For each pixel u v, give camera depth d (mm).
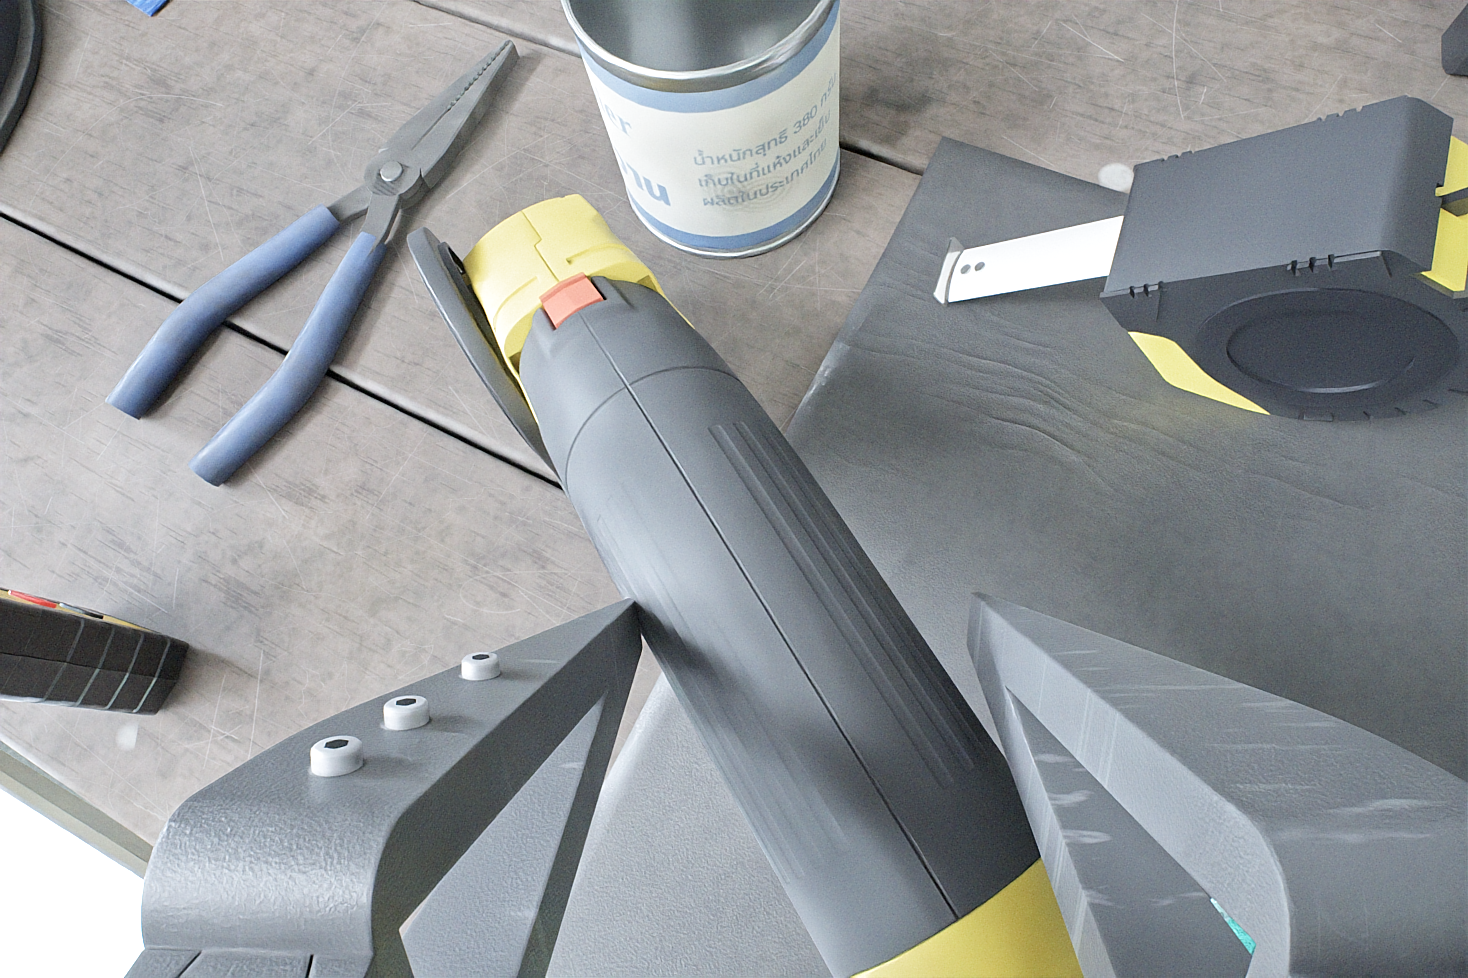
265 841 72
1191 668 100
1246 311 219
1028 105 306
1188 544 251
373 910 70
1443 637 236
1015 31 317
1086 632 116
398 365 303
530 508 281
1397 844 65
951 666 248
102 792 269
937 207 294
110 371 316
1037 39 315
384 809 74
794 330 290
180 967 70
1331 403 242
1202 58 304
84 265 333
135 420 309
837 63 258
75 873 447
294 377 293
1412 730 230
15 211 345
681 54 306
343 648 274
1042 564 254
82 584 291
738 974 230
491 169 325
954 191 295
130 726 274
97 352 319
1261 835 67
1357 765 75
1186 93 301
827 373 280
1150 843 106
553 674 108
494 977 99
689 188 267
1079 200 289
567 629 126
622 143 265
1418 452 252
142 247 332
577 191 317
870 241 297
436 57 345
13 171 352
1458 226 196
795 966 229
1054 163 298
